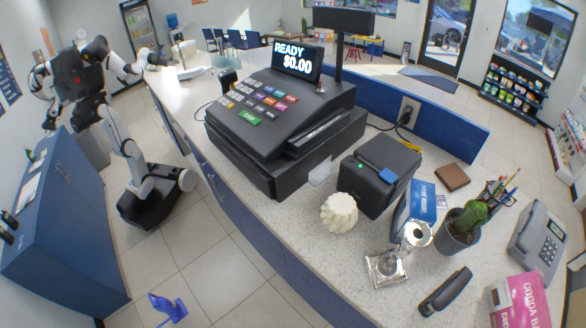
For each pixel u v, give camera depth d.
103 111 0.984
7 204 0.516
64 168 0.982
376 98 0.797
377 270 0.392
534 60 2.567
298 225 0.507
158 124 2.655
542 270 0.283
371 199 0.460
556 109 2.029
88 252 0.871
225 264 1.294
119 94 3.903
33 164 0.818
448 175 0.569
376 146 0.518
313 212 0.533
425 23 3.417
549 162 1.740
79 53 0.700
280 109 0.572
